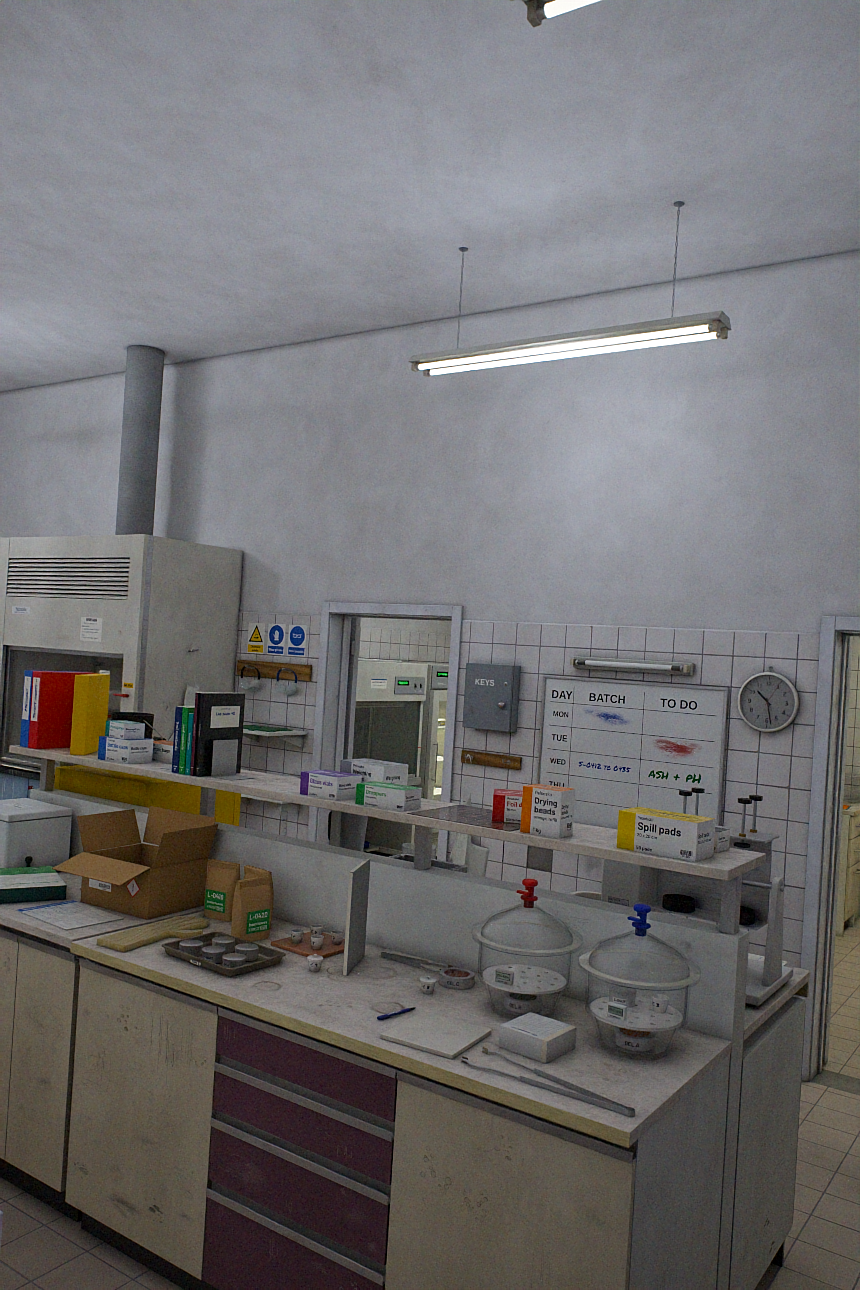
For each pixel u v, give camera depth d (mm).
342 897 3283
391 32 3200
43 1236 3047
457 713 5725
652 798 5038
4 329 6634
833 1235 3320
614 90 3446
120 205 4611
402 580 5991
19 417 8250
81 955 3003
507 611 5576
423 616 5882
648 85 3404
